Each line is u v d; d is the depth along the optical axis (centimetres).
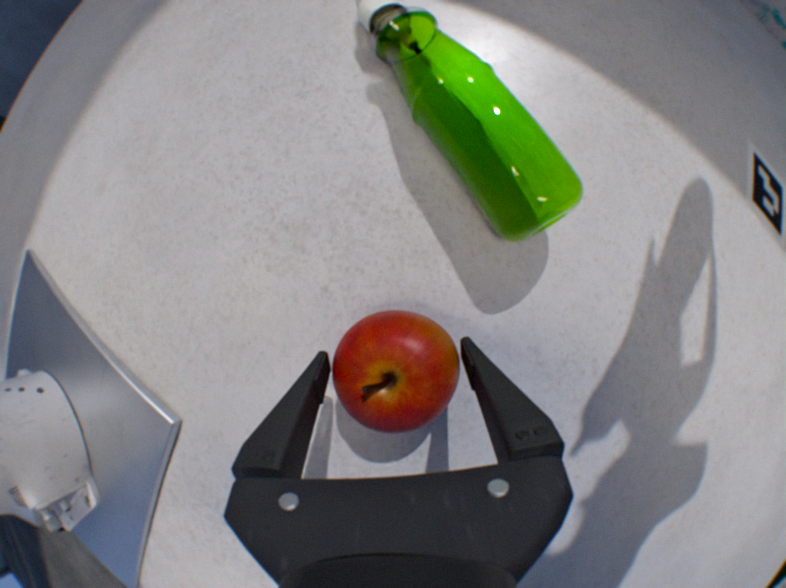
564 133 21.8
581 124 21.7
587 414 20.9
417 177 22.5
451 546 6.4
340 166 22.9
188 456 23.0
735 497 18.6
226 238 23.4
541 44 22.2
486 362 14.9
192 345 23.3
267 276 23.0
